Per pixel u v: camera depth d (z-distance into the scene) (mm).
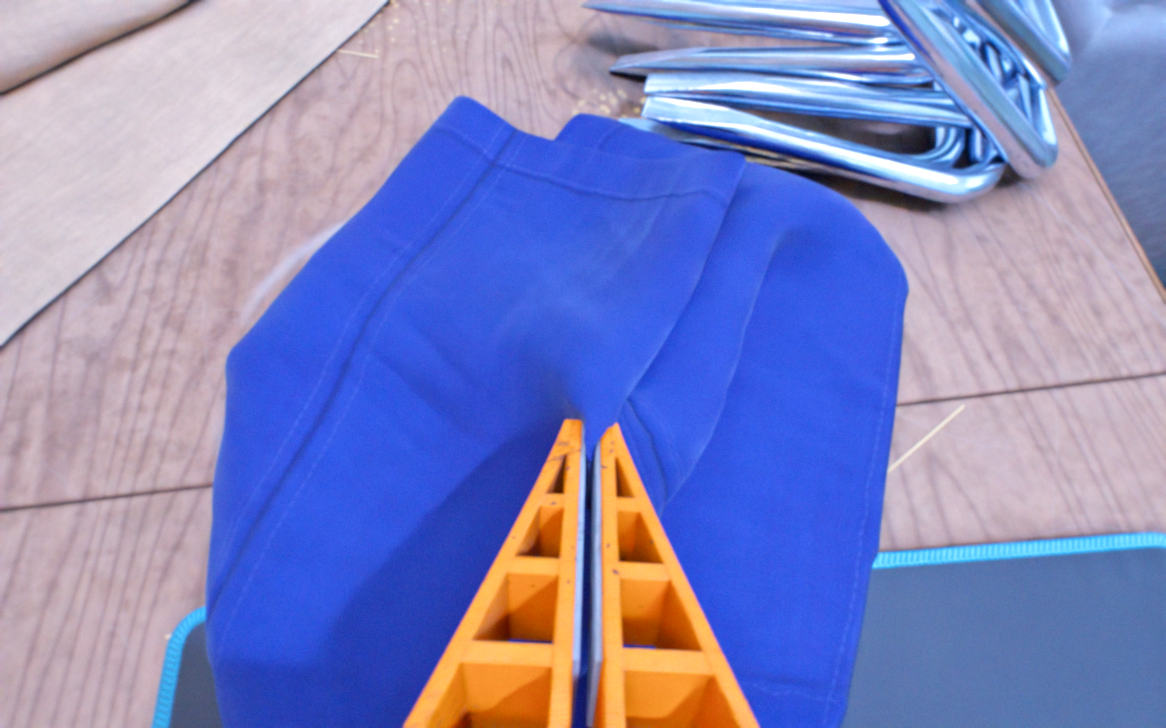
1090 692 140
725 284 156
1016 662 143
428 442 163
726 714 76
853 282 177
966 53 153
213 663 133
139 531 162
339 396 163
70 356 183
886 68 177
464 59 229
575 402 127
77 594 156
